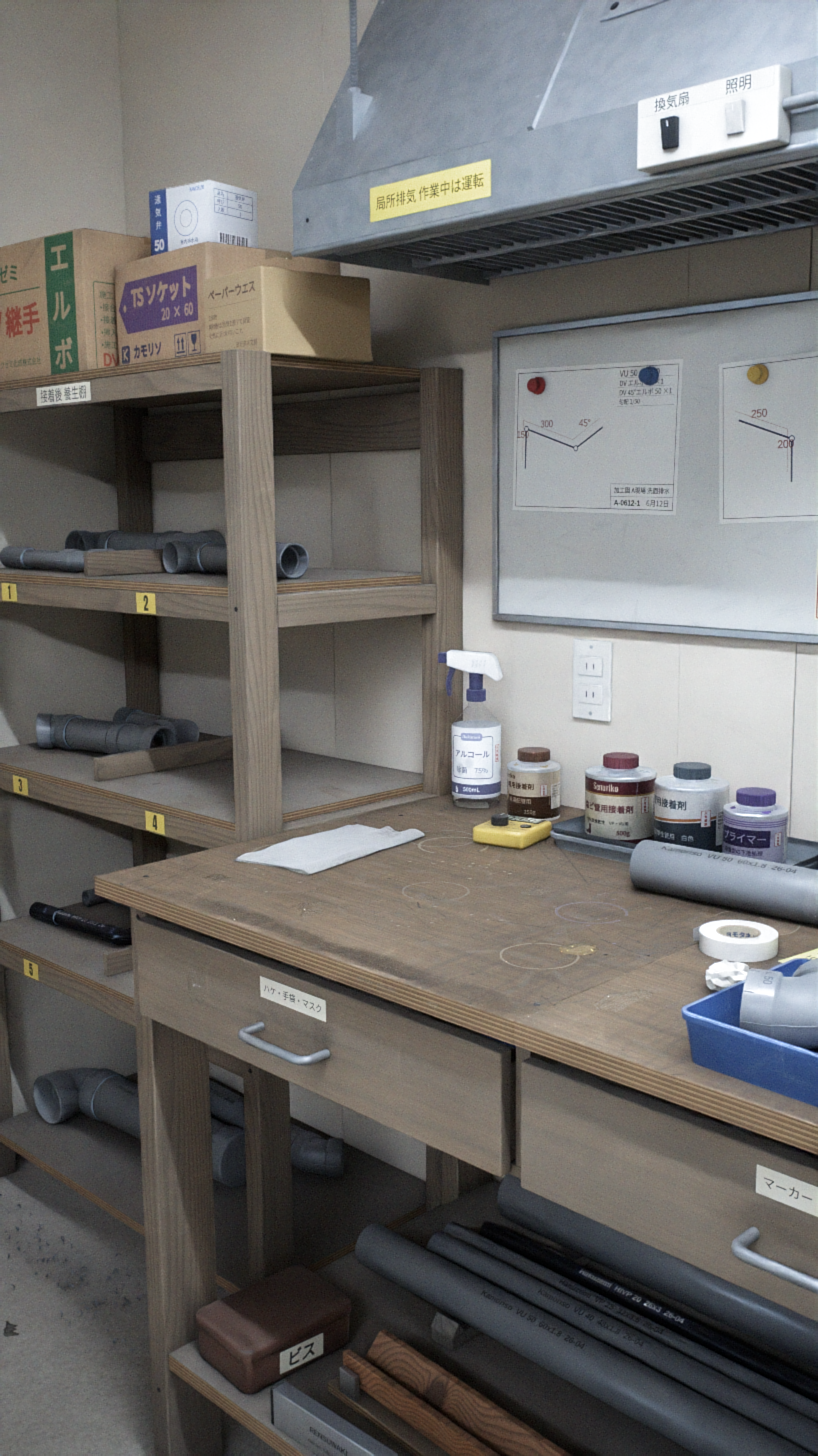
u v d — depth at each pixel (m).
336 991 1.419
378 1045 1.377
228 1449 1.898
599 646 1.988
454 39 1.677
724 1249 1.102
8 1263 2.369
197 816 2.007
